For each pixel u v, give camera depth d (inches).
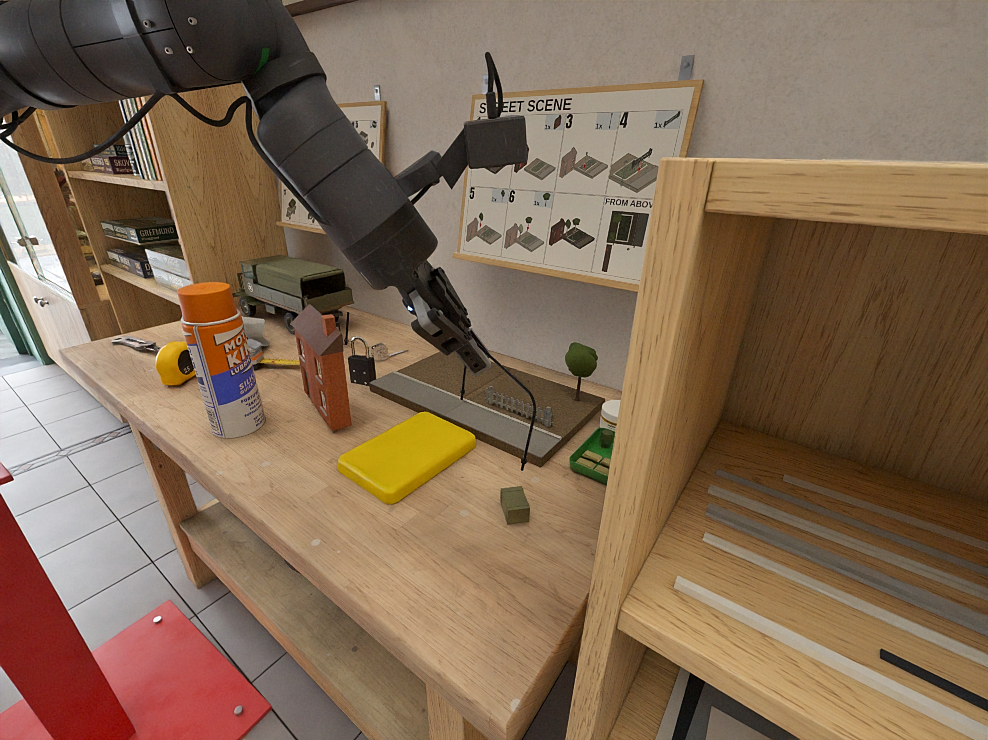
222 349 27.36
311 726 40.90
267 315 51.80
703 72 26.64
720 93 26.49
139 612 50.58
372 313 53.33
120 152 60.46
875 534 13.69
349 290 46.25
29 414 87.13
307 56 13.50
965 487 15.33
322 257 55.56
